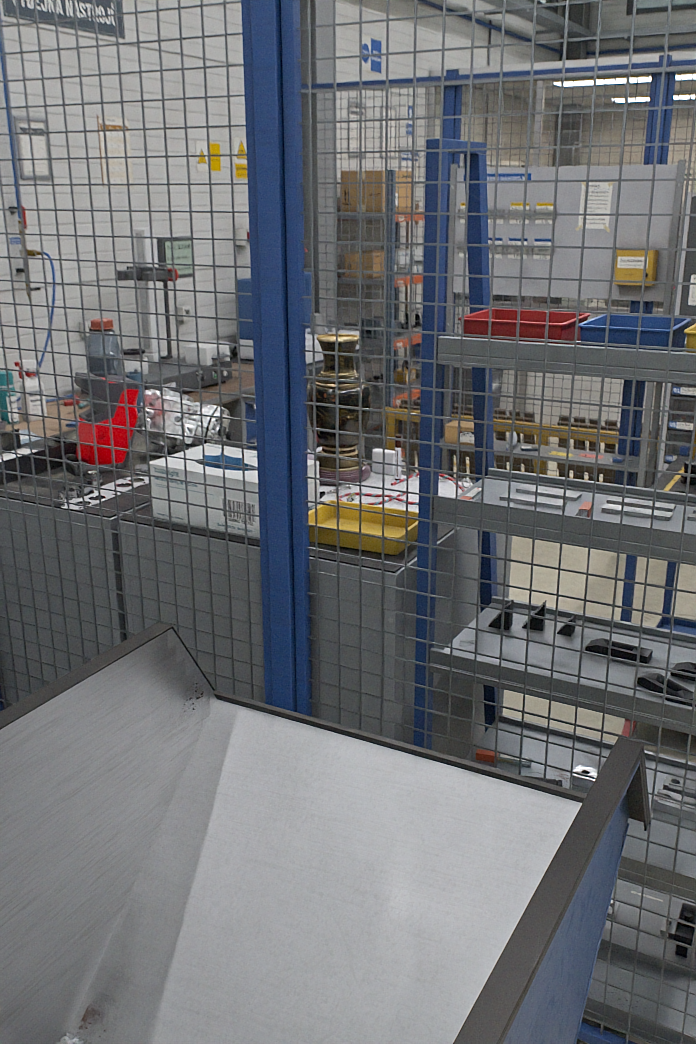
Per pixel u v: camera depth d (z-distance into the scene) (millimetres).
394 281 5990
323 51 5445
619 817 1484
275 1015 1579
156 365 4529
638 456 5089
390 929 1589
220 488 2160
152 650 1719
